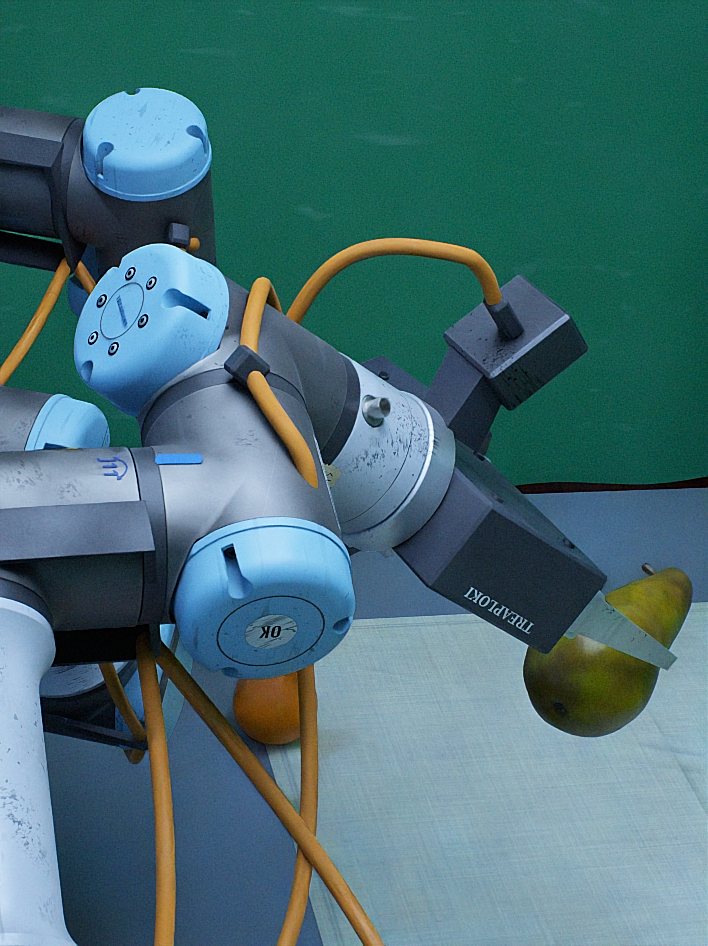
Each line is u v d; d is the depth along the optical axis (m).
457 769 1.393
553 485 3.114
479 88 1.547
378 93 1.532
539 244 1.632
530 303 0.848
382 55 1.518
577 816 1.360
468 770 1.393
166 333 0.742
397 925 1.254
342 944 1.235
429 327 1.637
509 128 1.572
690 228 1.647
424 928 1.254
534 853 1.324
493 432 1.703
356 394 0.805
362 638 1.519
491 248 1.617
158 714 0.722
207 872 1.282
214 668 0.714
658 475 1.761
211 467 0.711
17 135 1.036
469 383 0.842
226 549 0.695
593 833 1.347
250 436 0.724
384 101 1.536
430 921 1.260
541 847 1.330
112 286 0.774
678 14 1.553
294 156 1.546
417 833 1.331
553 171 1.603
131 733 1.095
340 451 0.801
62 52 1.474
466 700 1.463
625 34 1.556
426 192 1.579
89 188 1.031
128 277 0.769
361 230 1.586
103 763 1.367
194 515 0.700
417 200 1.581
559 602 0.860
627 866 1.321
